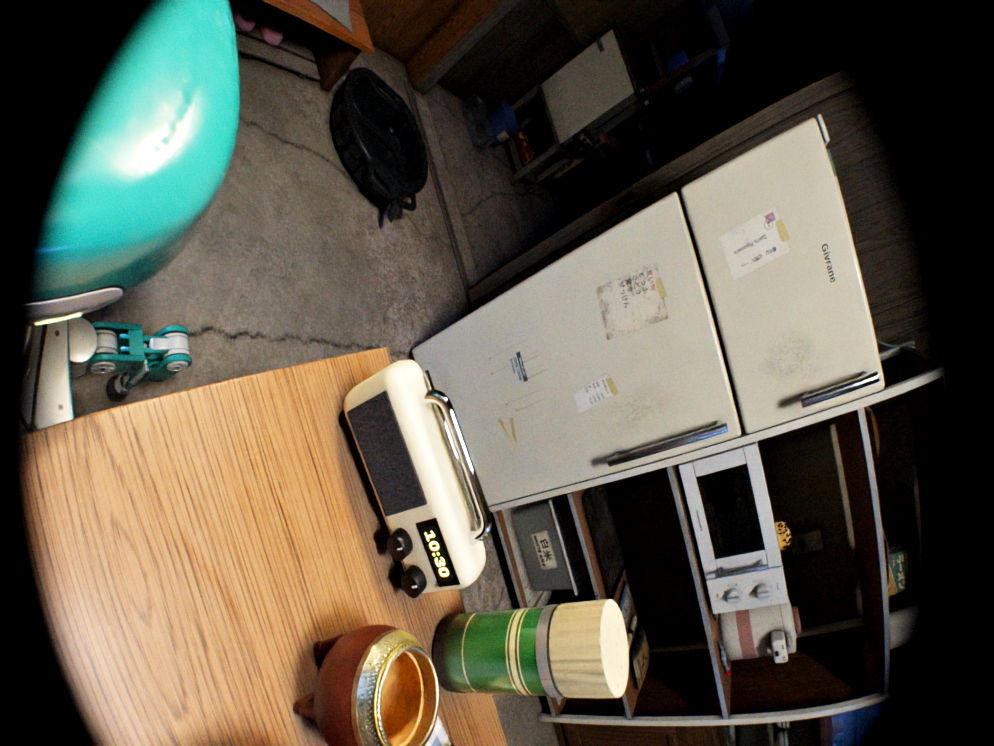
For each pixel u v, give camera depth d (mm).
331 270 1434
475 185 2516
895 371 1284
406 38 1991
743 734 1818
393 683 402
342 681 322
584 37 2499
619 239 1157
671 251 1093
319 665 397
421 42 2057
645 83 3284
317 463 451
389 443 442
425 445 435
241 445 386
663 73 2654
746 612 1491
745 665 1652
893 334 1269
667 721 1516
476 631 496
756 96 3485
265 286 1206
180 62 262
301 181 1400
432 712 352
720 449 1266
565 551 1720
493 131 2758
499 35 2230
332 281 1427
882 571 1060
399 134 1846
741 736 1825
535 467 1430
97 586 266
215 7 295
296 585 401
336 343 1385
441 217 2110
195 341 1003
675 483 1359
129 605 282
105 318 833
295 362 1240
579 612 432
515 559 1805
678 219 1068
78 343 593
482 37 2007
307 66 1486
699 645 1802
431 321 1848
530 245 3046
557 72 2686
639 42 2653
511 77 2629
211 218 1099
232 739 318
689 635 1902
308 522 427
